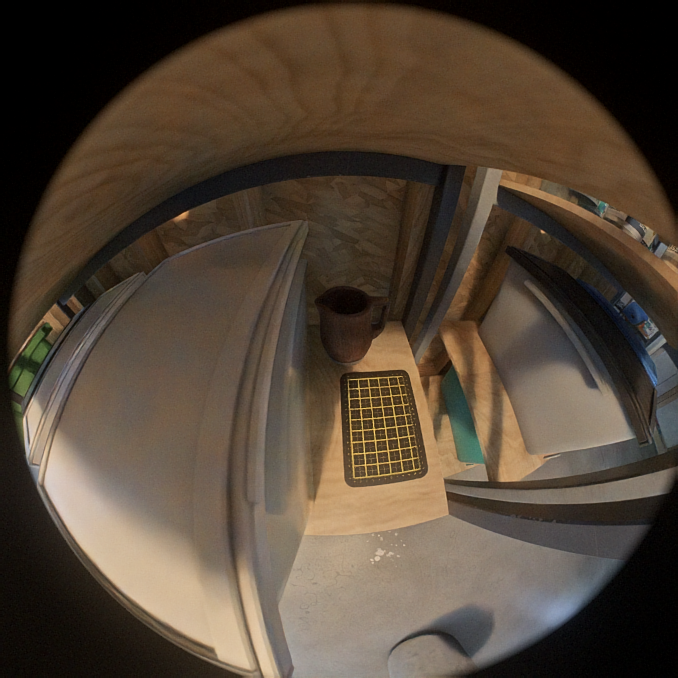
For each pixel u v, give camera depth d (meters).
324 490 0.276
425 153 0.143
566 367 0.202
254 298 0.119
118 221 0.081
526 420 0.307
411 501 0.260
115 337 0.101
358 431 0.352
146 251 0.253
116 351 0.089
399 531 0.538
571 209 0.084
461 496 0.244
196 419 0.067
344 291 0.378
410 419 0.368
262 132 0.065
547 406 0.246
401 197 0.347
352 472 0.299
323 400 0.396
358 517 0.244
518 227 0.338
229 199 0.289
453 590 0.273
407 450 0.326
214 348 0.096
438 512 0.240
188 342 0.099
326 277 0.541
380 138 0.107
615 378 0.090
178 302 0.131
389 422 0.364
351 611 0.247
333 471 0.301
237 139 0.063
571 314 0.179
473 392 0.406
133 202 0.066
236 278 0.150
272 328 0.107
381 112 0.050
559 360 0.221
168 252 0.338
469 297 0.641
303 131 0.081
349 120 0.065
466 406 0.634
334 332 0.349
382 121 0.064
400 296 0.519
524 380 0.327
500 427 0.340
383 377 0.433
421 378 0.940
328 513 0.247
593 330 0.133
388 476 0.294
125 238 0.161
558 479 0.111
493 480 0.263
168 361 0.087
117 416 0.054
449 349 0.493
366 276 0.551
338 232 0.423
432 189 0.266
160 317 0.118
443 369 0.975
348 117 0.060
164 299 0.139
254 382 0.085
